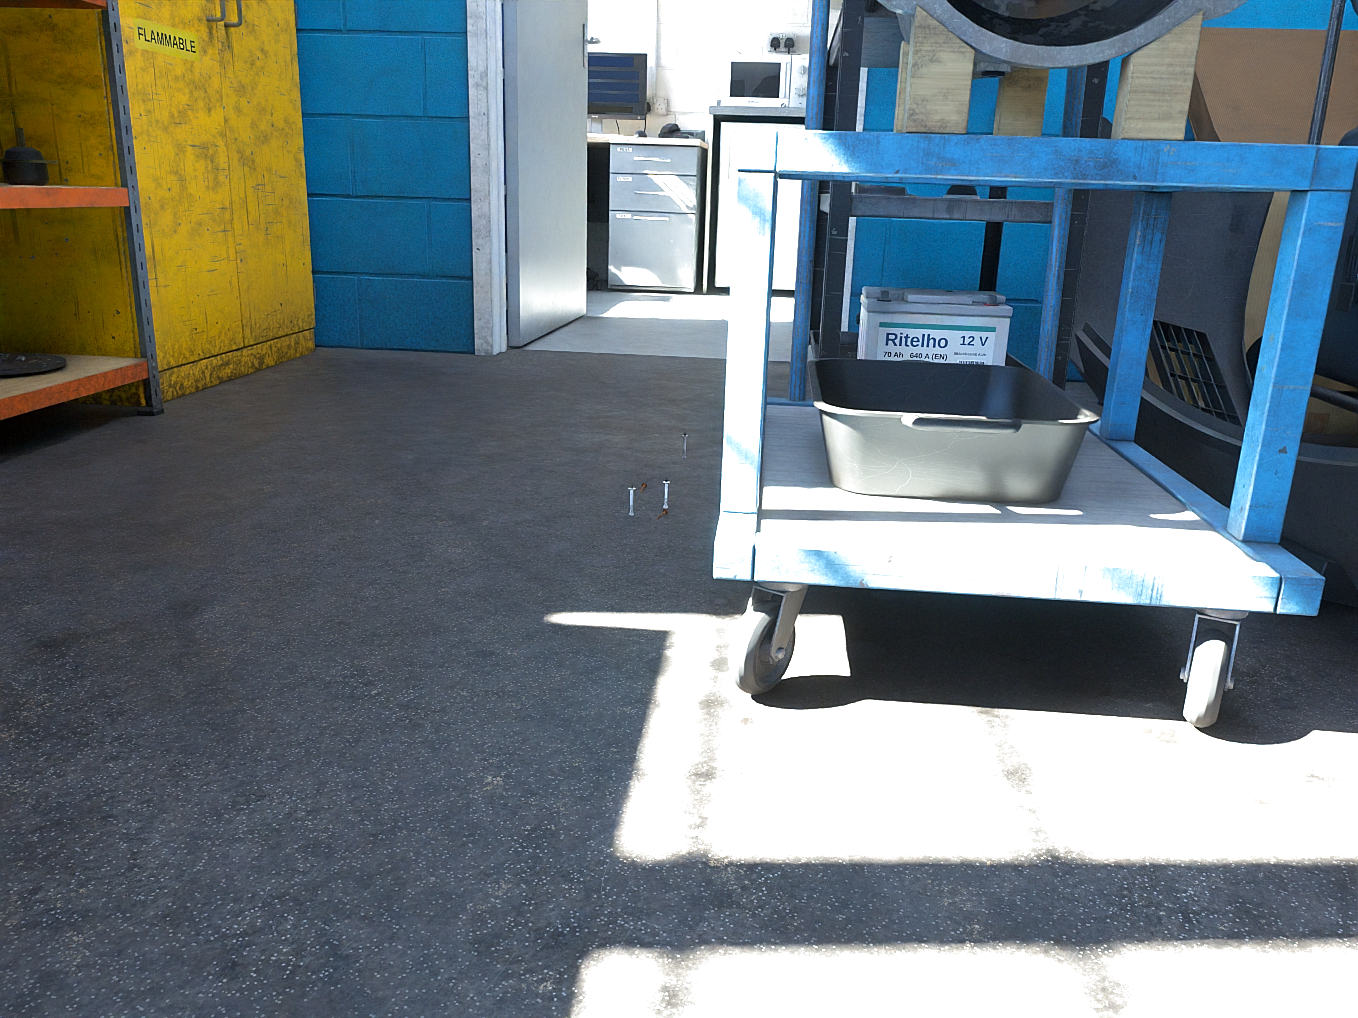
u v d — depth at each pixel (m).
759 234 1.061
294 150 3.007
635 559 1.505
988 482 1.227
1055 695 1.132
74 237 2.282
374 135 3.108
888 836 0.872
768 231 1.060
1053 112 2.927
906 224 3.045
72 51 2.172
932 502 1.235
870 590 1.417
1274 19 2.814
